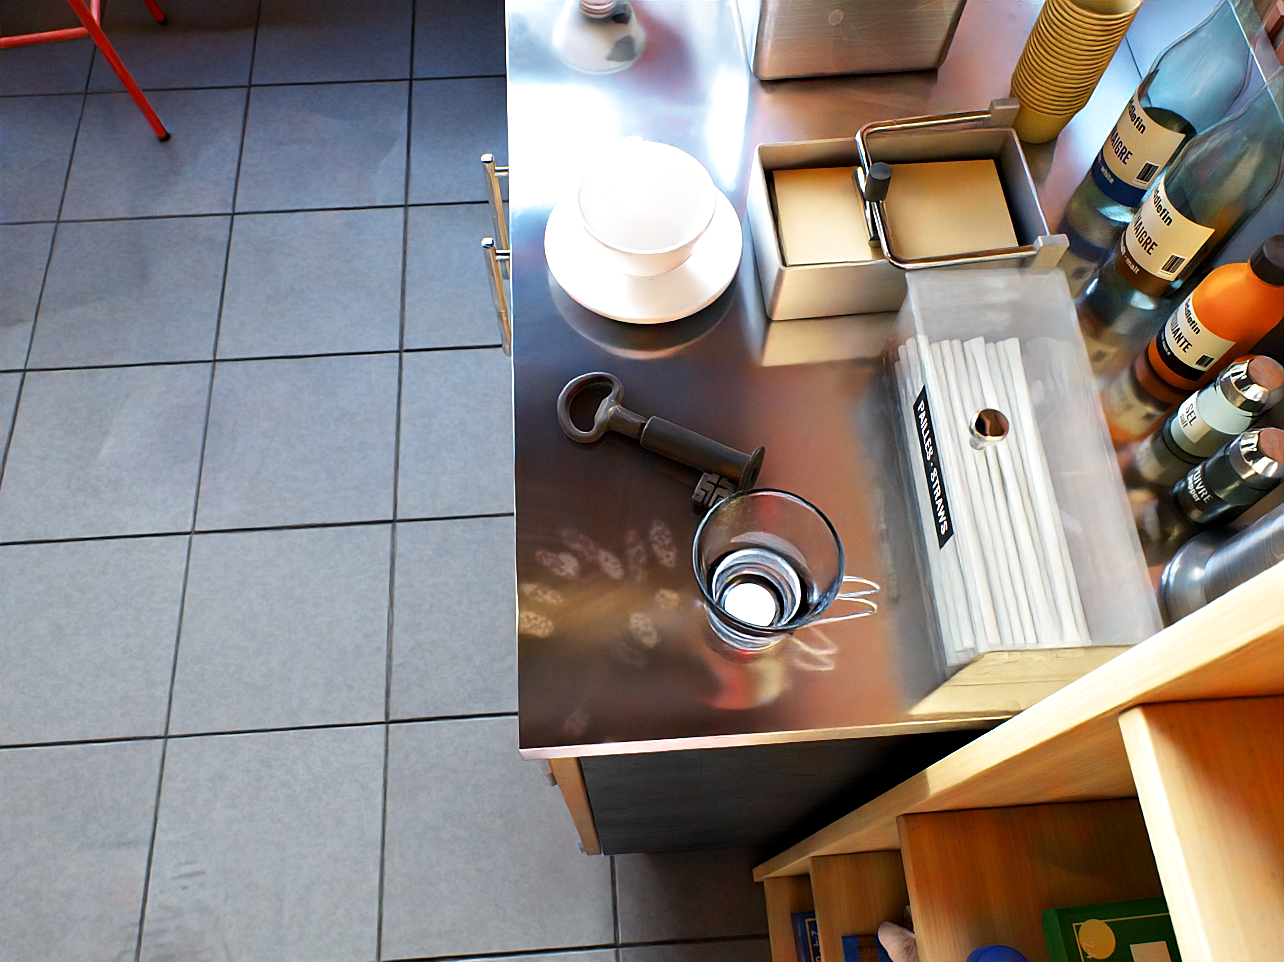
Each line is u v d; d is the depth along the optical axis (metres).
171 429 1.718
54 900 1.404
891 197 0.723
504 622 1.581
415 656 1.556
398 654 1.557
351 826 1.450
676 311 0.705
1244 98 0.705
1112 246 0.760
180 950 1.380
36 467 1.685
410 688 1.535
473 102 2.040
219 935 1.388
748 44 0.817
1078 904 0.648
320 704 1.524
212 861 1.428
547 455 0.680
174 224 1.902
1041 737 0.440
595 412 0.694
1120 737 0.434
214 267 1.862
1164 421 0.697
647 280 0.732
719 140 0.800
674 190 0.730
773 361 0.713
